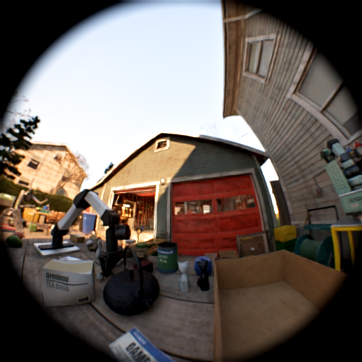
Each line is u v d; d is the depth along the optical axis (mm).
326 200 554
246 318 68
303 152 922
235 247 1718
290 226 1195
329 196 510
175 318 97
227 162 2498
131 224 5274
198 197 2452
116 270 259
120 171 3696
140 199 6277
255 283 157
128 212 7797
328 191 527
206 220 2173
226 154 2605
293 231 1093
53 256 151
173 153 3170
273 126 1517
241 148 2467
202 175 2515
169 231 2152
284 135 1272
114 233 308
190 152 2981
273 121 1459
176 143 3346
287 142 1247
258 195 1920
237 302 118
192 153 2946
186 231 2189
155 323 79
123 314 77
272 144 1732
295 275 95
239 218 1965
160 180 2856
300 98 604
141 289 128
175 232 2245
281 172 1594
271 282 139
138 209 5951
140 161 3517
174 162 2993
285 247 1002
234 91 2502
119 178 3516
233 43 976
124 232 305
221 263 222
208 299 152
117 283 134
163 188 2721
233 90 2472
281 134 1353
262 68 1014
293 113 873
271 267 162
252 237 1466
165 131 3493
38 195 1644
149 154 3526
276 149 1633
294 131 999
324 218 555
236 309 99
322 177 622
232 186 2319
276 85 917
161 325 76
